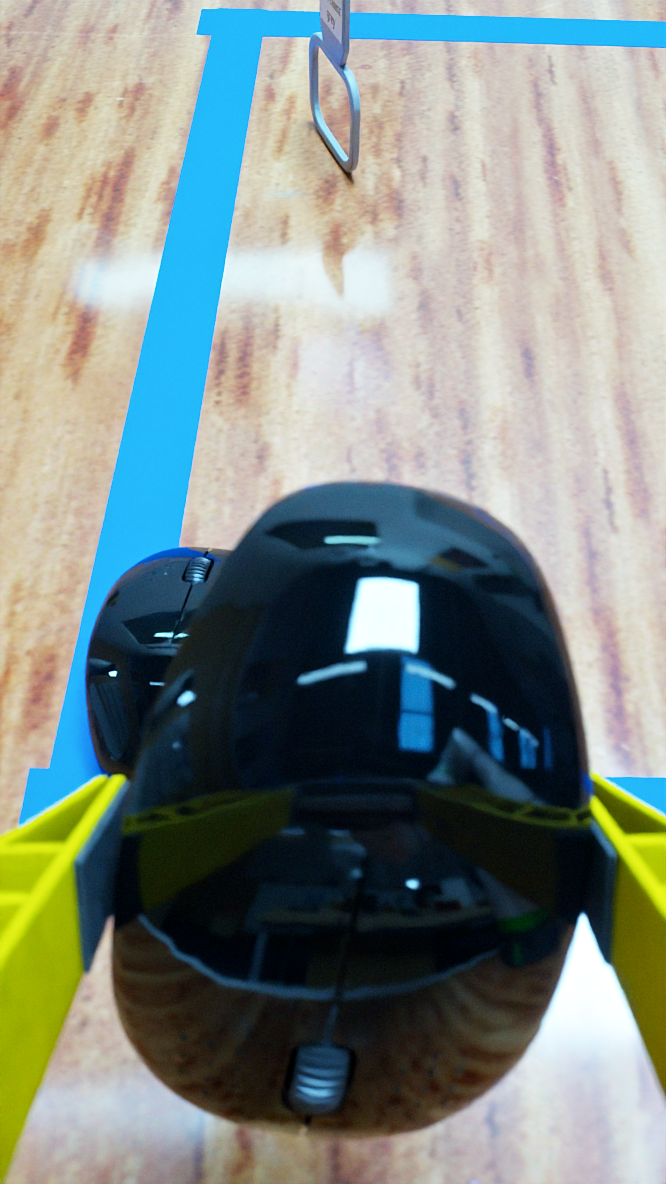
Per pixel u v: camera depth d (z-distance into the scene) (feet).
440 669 0.346
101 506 1.193
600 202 1.545
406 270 1.446
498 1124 0.826
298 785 0.338
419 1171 0.807
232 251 1.467
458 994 0.373
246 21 1.848
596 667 1.075
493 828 0.346
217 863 0.350
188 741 0.353
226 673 0.355
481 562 0.374
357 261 1.457
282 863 0.344
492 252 1.472
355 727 0.337
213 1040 0.393
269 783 0.340
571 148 1.627
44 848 0.362
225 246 1.472
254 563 0.377
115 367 1.327
